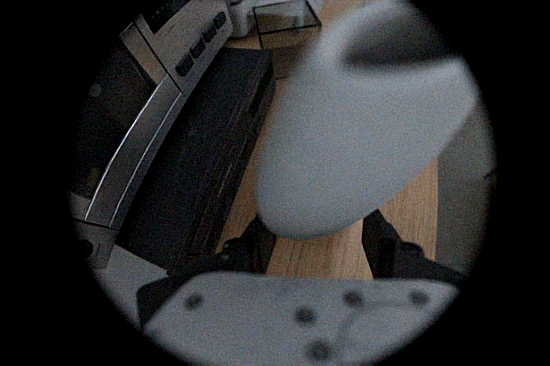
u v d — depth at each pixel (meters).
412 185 0.207
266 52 0.198
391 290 0.052
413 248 0.079
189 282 0.061
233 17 0.286
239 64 0.195
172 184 0.149
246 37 0.331
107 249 0.116
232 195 0.197
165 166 0.156
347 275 0.179
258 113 0.215
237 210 0.212
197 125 0.169
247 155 0.201
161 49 0.124
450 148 1.114
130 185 0.129
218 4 0.165
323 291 0.054
